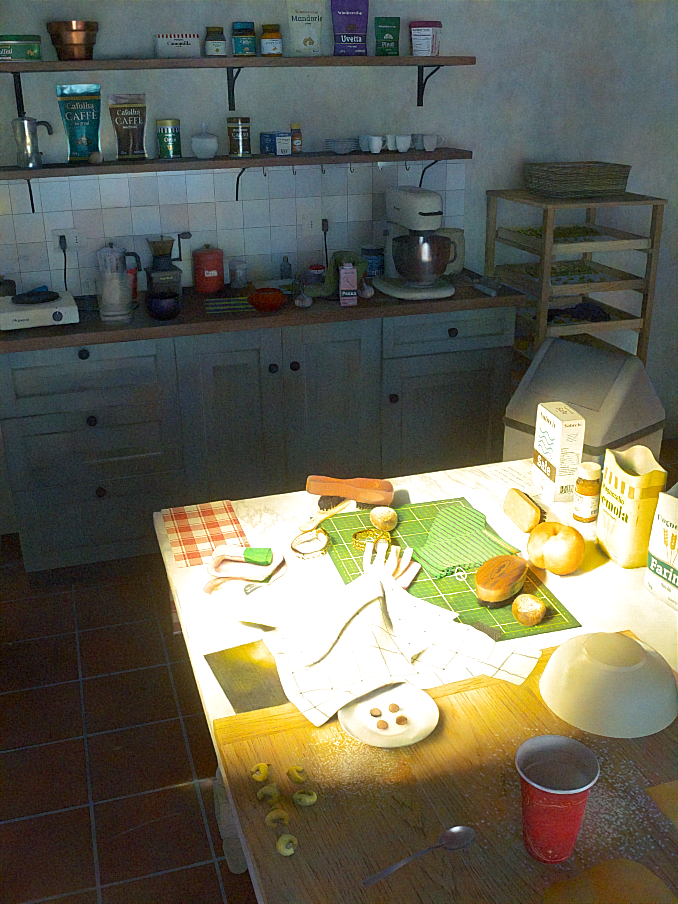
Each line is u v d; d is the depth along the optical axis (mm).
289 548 1515
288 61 2881
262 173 3194
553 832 838
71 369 2758
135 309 2955
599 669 1057
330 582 1411
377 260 3340
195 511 1645
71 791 2156
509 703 1093
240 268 3203
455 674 1146
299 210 3283
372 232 3398
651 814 919
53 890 1881
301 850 885
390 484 1635
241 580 1387
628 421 2574
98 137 2927
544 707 1084
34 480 2847
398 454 3215
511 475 1777
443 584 1395
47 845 1997
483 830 905
